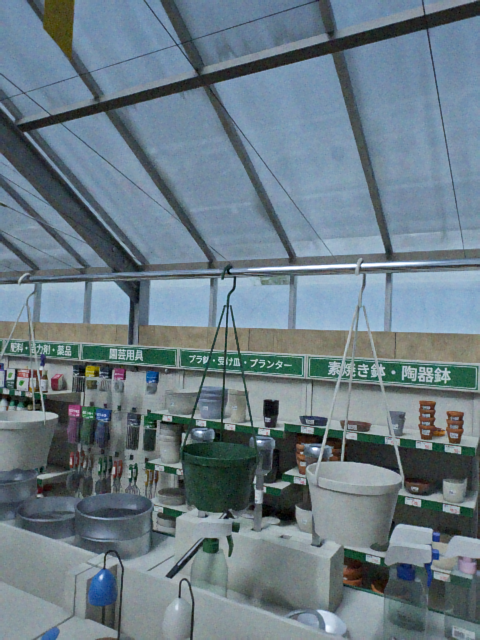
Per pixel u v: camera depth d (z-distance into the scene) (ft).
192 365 10.460
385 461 8.542
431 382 8.139
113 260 11.137
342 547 3.586
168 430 9.652
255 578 3.599
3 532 4.074
